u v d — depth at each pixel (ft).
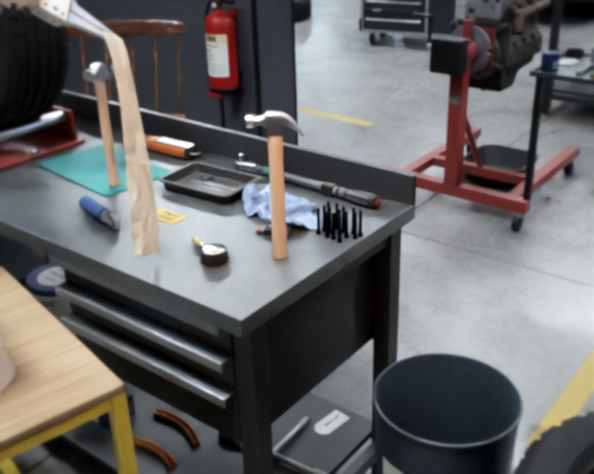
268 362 5.643
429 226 12.583
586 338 9.623
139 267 5.504
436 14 22.986
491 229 12.428
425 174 13.208
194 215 6.277
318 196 6.563
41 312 4.938
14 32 6.586
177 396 5.894
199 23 13.184
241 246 5.760
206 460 7.053
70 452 8.007
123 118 4.775
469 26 11.790
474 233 12.314
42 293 8.781
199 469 6.952
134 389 8.018
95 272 5.687
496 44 12.106
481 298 10.533
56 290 6.212
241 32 12.331
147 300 5.469
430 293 10.684
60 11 4.637
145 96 14.734
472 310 10.266
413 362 6.491
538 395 8.648
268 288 5.194
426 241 12.104
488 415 6.489
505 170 13.367
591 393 8.659
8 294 5.153
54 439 8.193
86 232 6.040
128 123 4.861
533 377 8.942
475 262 11.452
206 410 5.720
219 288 5.210
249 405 5.369
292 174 6.777
